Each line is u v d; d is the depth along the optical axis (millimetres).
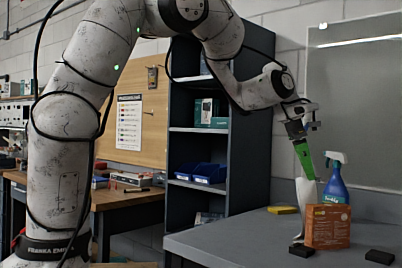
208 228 1144
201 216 1697
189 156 1763
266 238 1060
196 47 1772
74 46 596
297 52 1553
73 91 634
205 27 760
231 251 940
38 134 502
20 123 3193
